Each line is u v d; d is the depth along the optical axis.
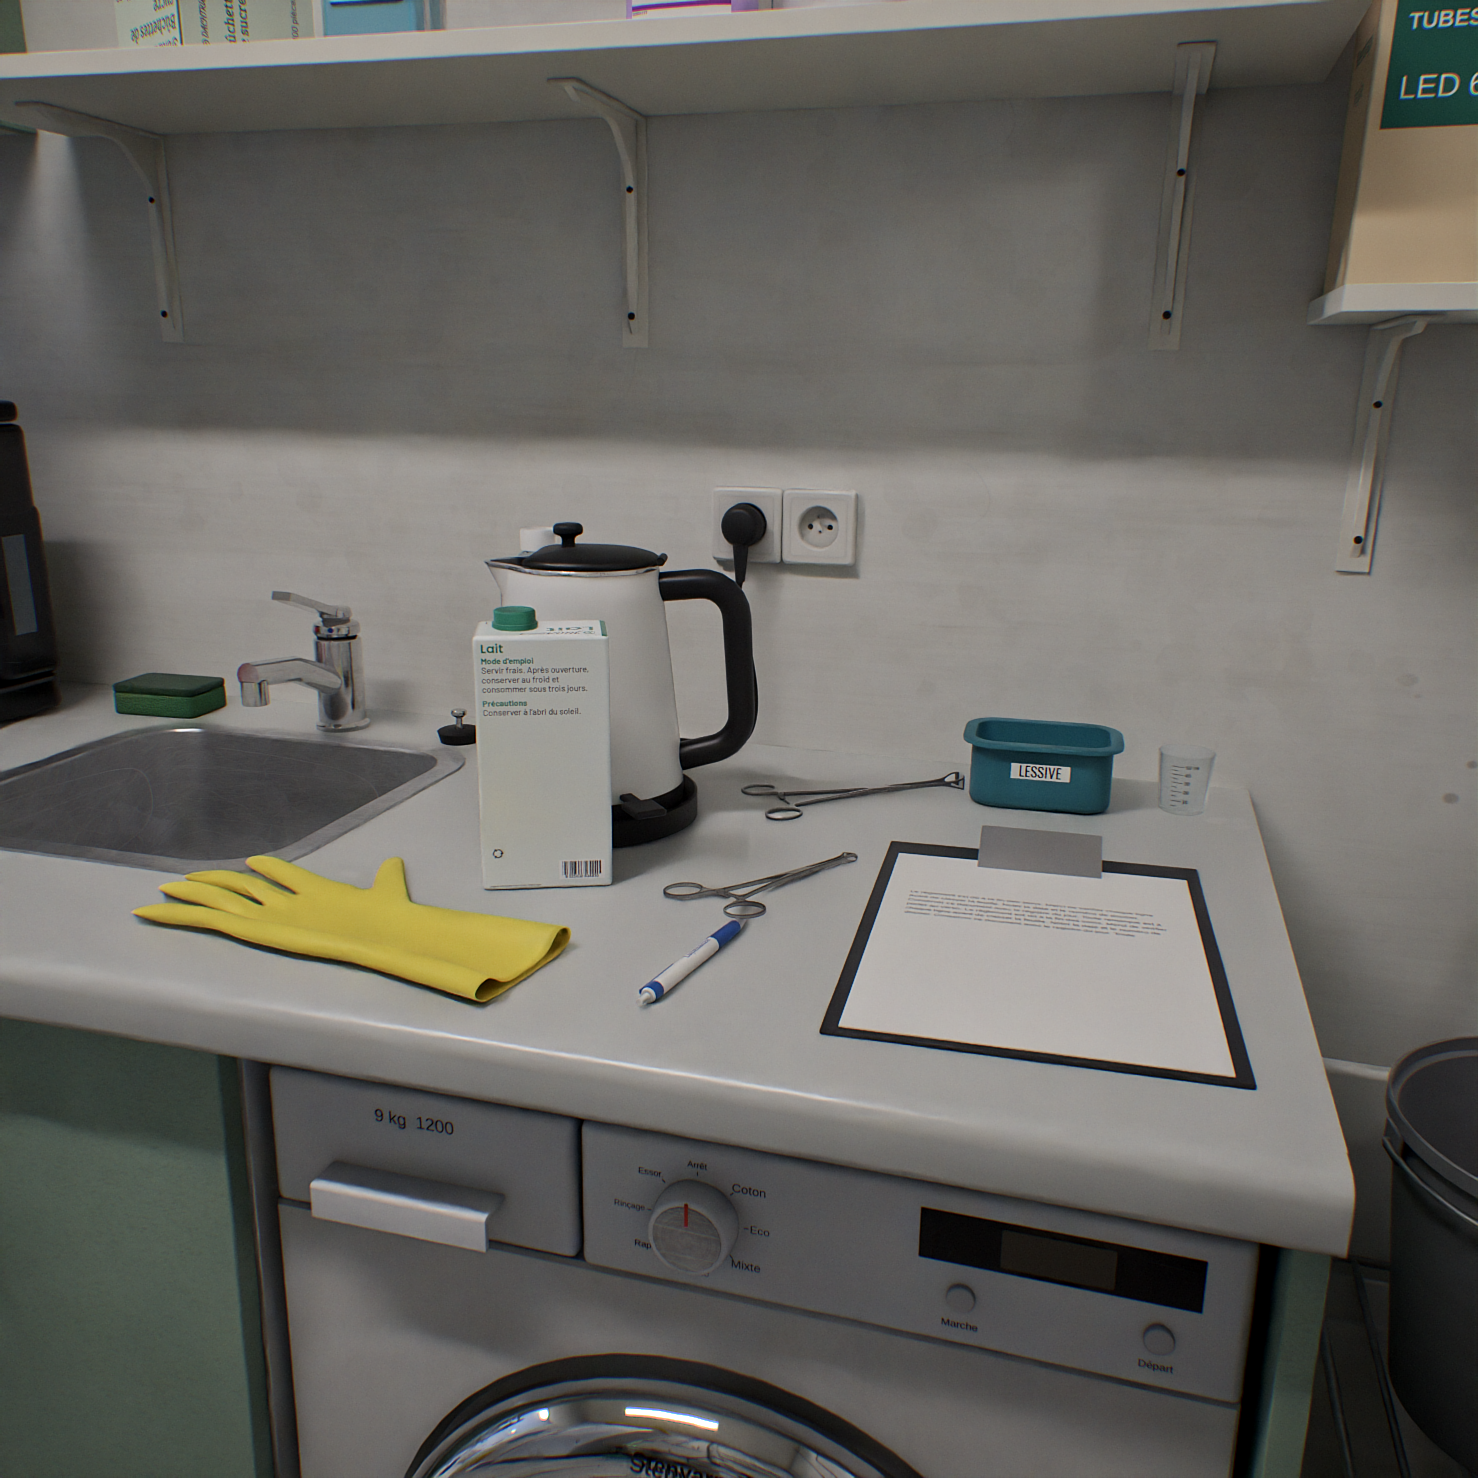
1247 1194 0.607
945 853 0.995
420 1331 0.850
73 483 1.455
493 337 1.272
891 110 1.119
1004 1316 0.719
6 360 1.439
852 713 1.264
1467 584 1.085
